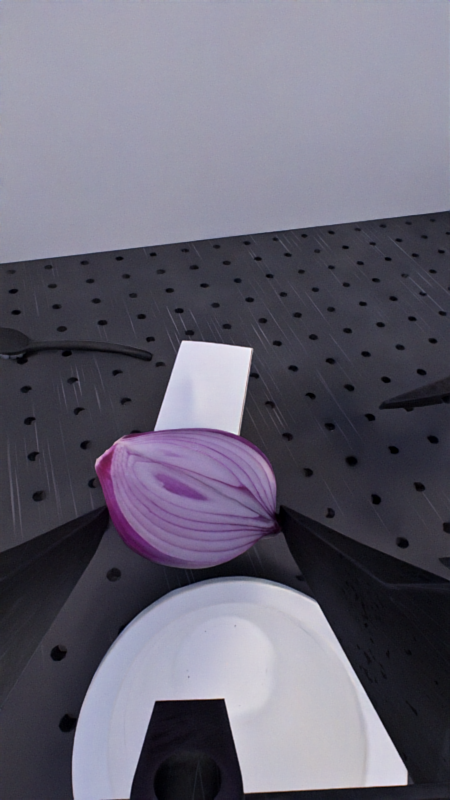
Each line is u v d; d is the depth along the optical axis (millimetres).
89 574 225
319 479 268
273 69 261
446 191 451
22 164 284
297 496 260
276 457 276
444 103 324
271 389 312
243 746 171
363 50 263
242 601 170
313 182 380
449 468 279
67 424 283
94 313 351
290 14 231
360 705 152
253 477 105
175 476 108
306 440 286
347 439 288
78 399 296
